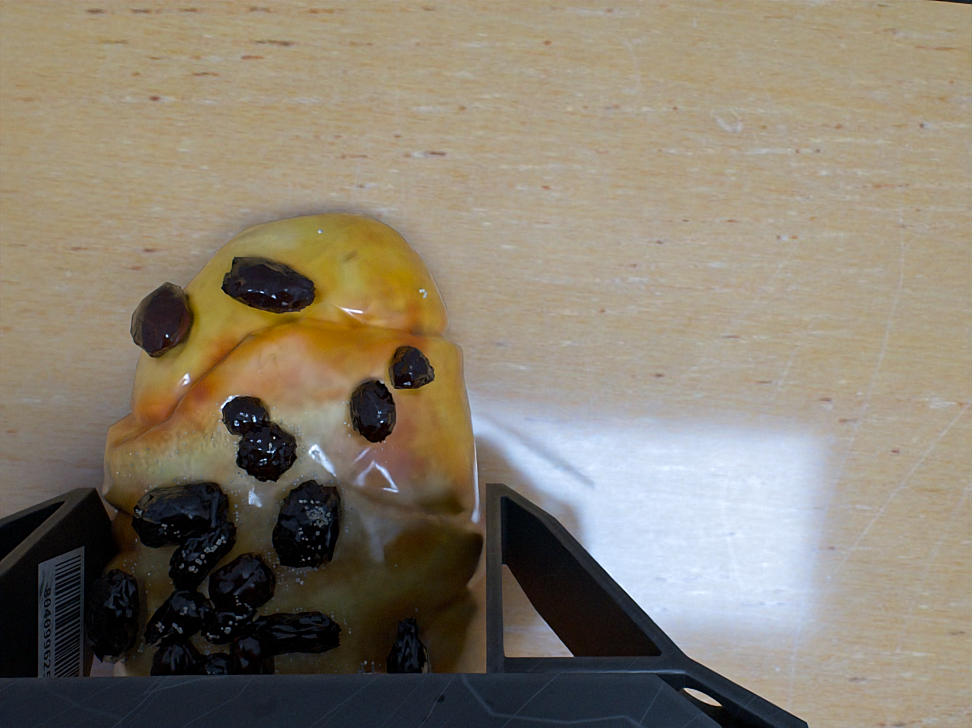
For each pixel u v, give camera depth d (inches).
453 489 5.73
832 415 7.14
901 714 7.21
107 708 2.93
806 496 7.13
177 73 6.74
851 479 7.15
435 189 6.89
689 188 7.02
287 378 5.38
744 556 7.11
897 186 7.14
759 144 7.06
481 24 6.89
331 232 5.87
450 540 5.59
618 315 7.00
